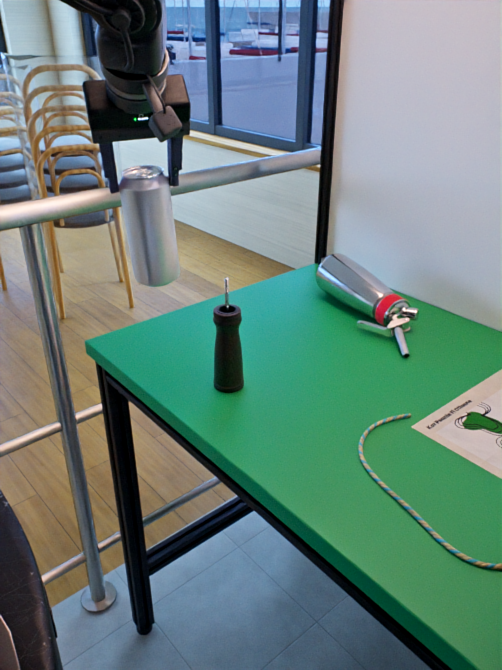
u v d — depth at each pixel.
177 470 1.919
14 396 2.293
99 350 1.021
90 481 1.876
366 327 1.068
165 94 0.638
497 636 0.555
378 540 0.653
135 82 0.589
